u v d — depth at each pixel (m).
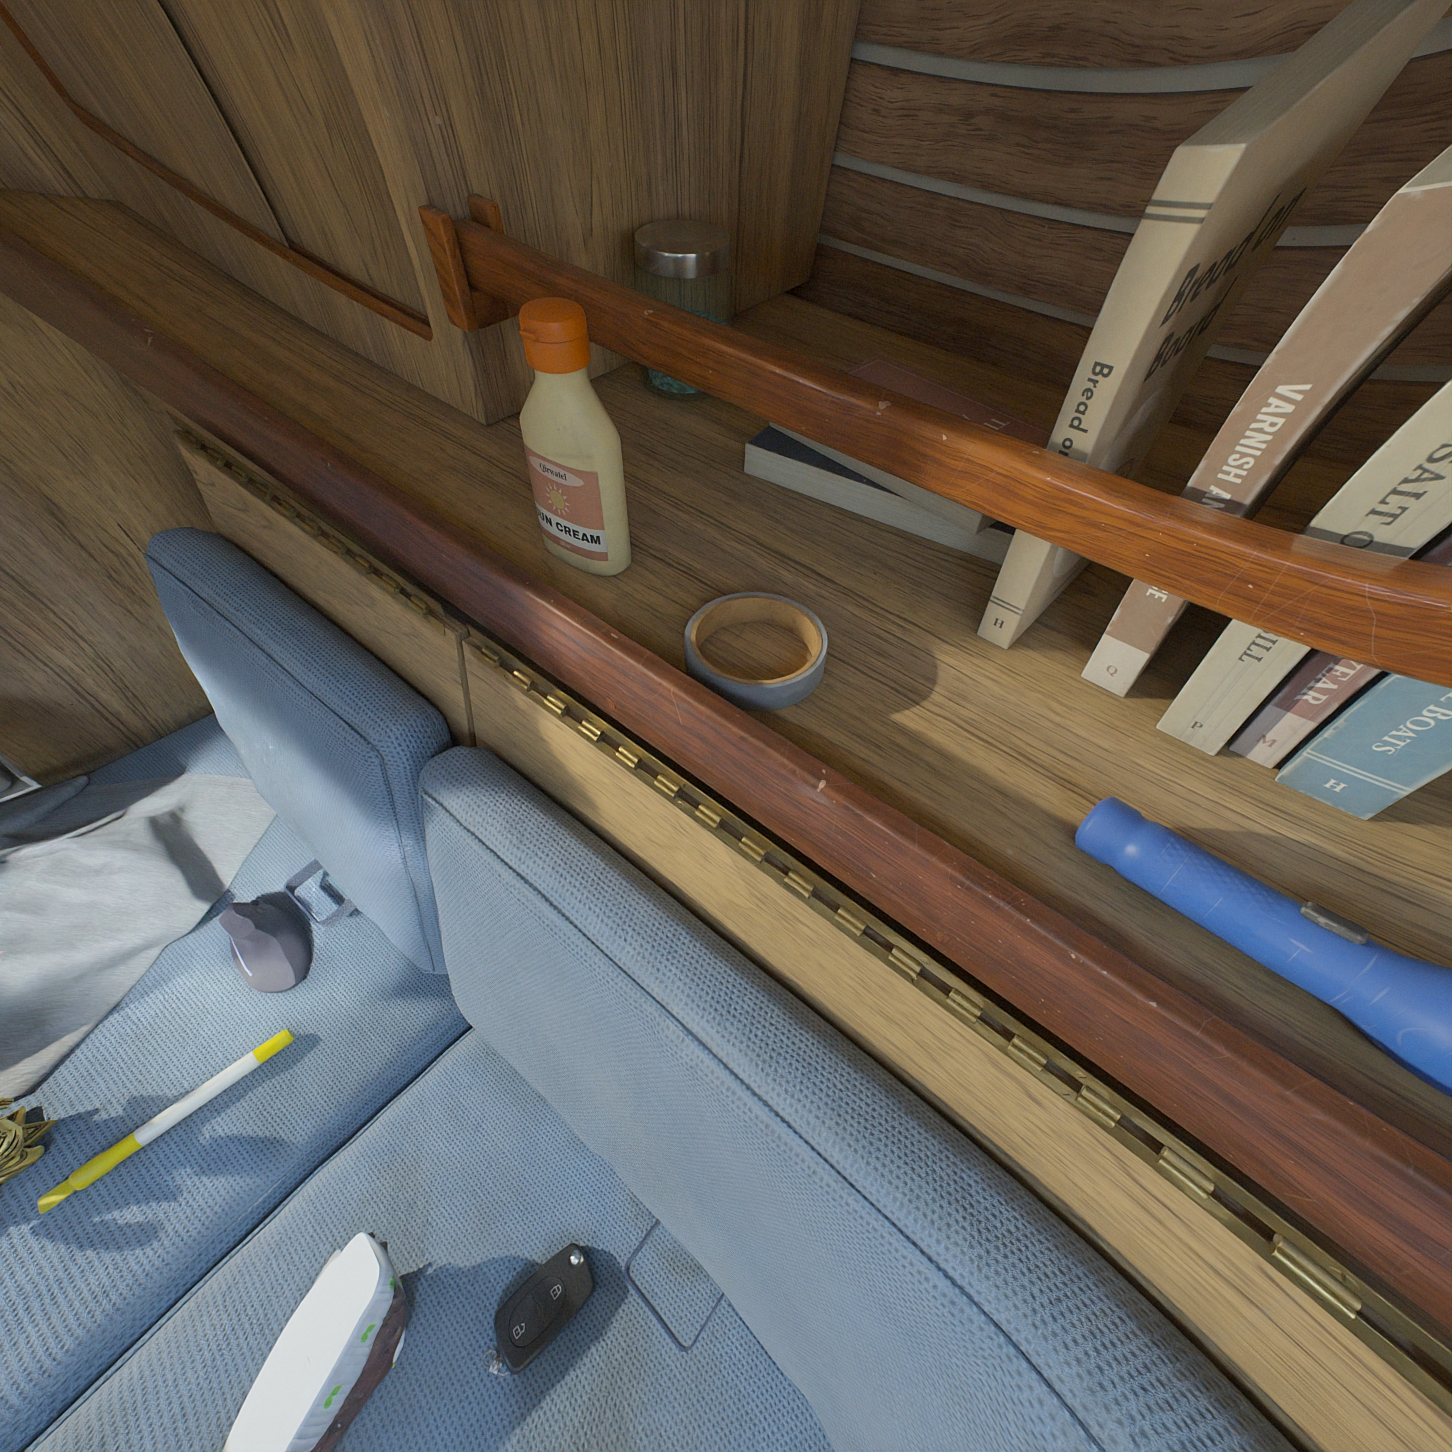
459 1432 0.614
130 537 0.941
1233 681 0.382
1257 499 0.366
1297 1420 0.350
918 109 0.715
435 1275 0.661
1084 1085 0.335
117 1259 0.685
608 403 0.652
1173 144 0.623
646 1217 0.684
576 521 0.472
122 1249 0.688
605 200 0.601
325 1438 0.593
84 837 0.862
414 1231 0.680
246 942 0.799
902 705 0.433
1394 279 0.293
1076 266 0.679
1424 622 0.290
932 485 0.381
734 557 0.519
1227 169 0.294
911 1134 0.381
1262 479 0.337
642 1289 0.654
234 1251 0.693
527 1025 0.588
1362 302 0.298
